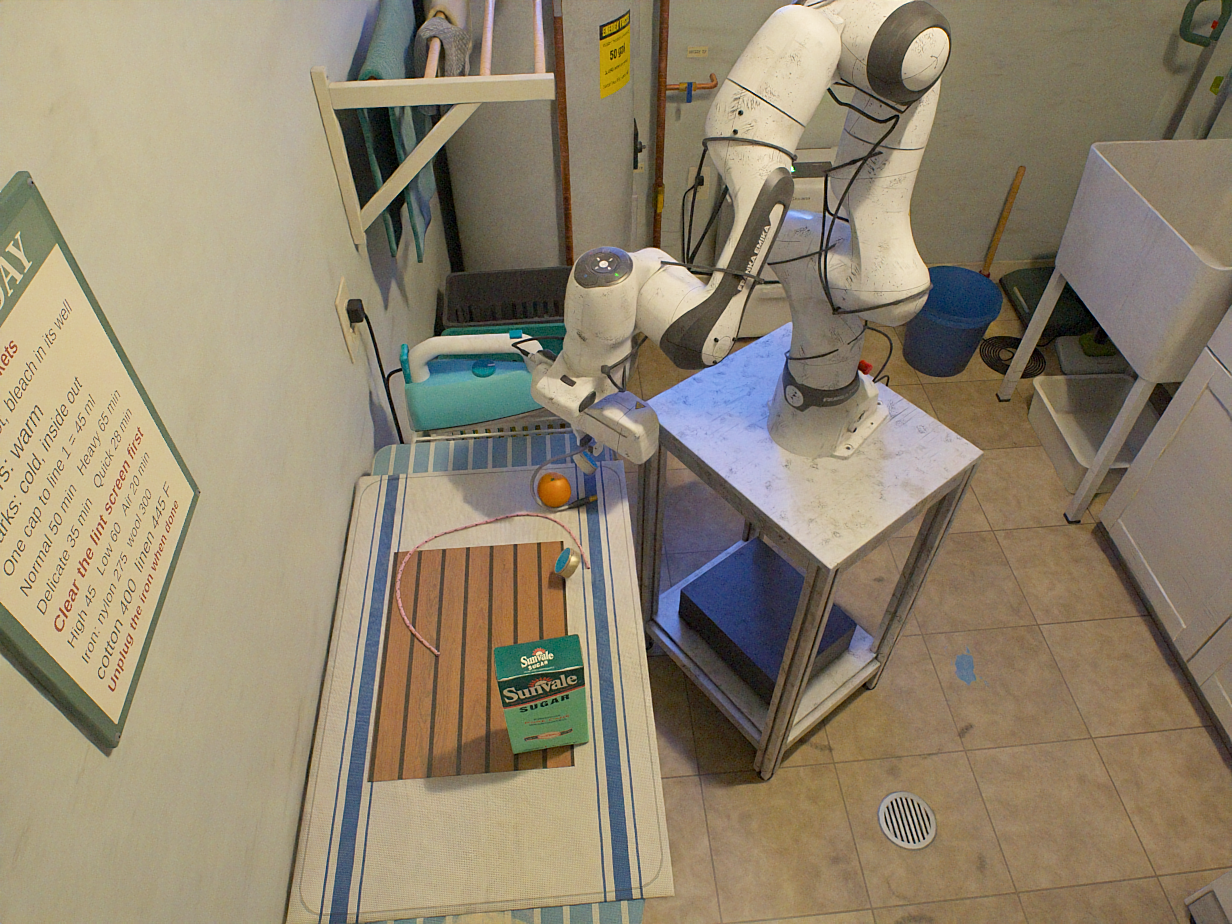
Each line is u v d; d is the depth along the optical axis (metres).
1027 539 2.323
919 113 1.048
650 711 1.015
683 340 1.005
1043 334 2.896
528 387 1.369
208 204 0.803
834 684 1.861
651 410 1.125
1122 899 1.688
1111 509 2.187
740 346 2.894
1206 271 1.747
